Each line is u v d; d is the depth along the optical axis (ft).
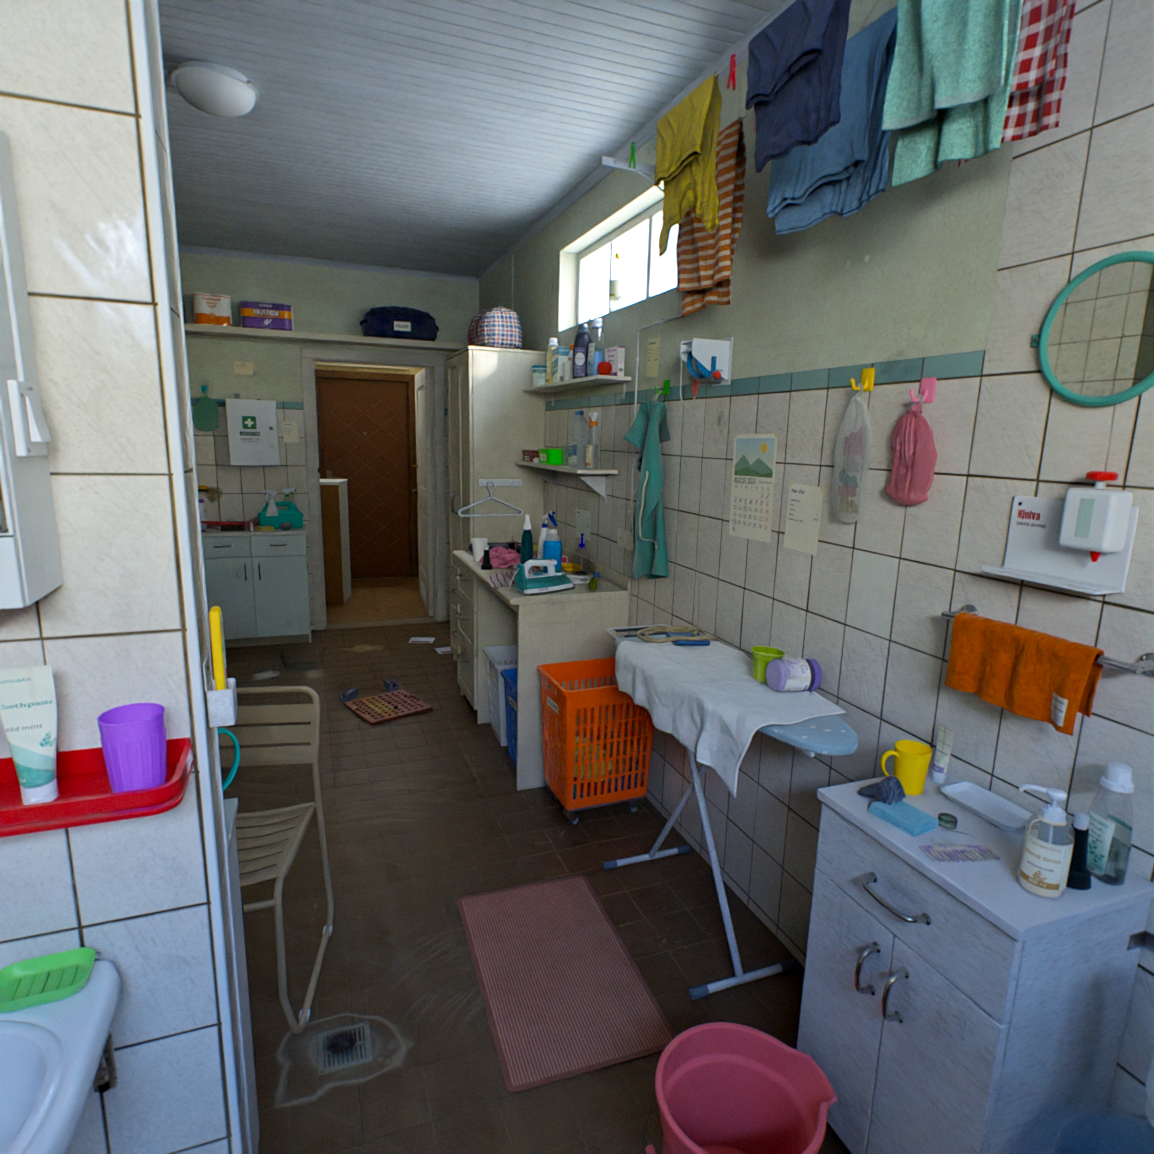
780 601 6.989
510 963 6.848
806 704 6.016
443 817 9.447
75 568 2.886
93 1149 3.378
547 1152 5.066
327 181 11.256
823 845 4.924
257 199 12.222
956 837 4.347
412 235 14.187
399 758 11.132
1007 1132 3.893
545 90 8.098
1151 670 3.866
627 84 7.911
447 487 18.657
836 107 4.383
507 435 13.269
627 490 10.191
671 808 9.383
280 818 6.799
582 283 12.407
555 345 12.215
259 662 15.511
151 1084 3.418
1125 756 4.057
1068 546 4.117
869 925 4.542
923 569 5.331
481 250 15.207
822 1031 5.031
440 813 9.546
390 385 23.675
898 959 4.324
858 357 5.850
